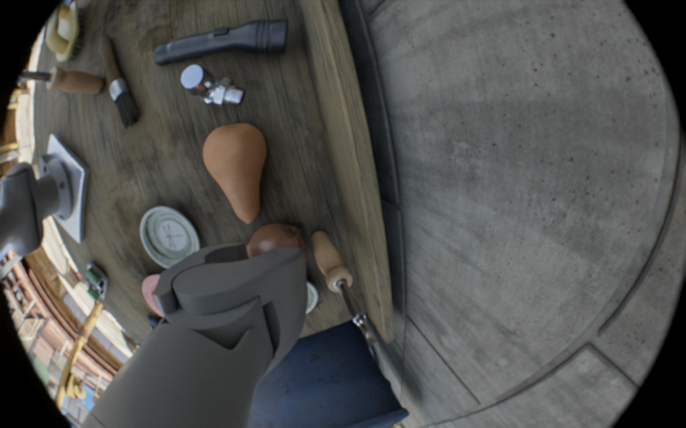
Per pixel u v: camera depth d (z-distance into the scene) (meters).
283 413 0.264
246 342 0.077
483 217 0.118
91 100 0.091
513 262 0.098
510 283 0.102
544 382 0.054
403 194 0.218
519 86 0.061
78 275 0.581
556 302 0.063
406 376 0.466
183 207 0.207
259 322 0.097
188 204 0.208
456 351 0.183
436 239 0.183
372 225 0.201
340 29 0.125
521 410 0.065
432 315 0.229
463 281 0.155
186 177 0.198
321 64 0.160
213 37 0.128
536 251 0.079
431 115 0.134
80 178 0.106
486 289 0.127
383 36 0.137
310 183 0.257
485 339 0.131
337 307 0.354
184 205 0.207
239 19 0.149
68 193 0.091
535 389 0.060
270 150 0.226
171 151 0.180
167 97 0.154
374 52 0.167
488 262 0.121
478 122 0.097
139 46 0.104
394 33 0.123
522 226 0.087
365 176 0.180
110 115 0.120
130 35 0.086
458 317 0.172
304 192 0.258
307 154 0.243
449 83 0.104
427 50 0.105
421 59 0.115
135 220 0.181
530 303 0.084
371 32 0.153
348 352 0.480
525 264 0.088
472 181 0.119
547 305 0.070
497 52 0.062
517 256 0.094
